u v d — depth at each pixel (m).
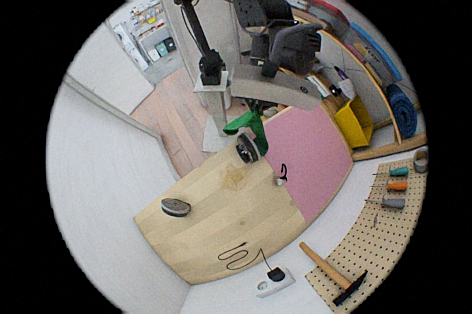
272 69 0.066
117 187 0.360
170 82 1.498
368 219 0.138
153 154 0.969
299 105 0.094
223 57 0.802
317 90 0.077
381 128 0.287
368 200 0.174
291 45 0.073
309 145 0.425
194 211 0.378
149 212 0.367
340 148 0.429
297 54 0.080
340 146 0.431
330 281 0.081
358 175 0.337
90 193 0.160
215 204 0.385
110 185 0.313
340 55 0.296
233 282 0.280
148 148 0.923
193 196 0.387
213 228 0.370
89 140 0.219
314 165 0.412
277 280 0.190
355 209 0.229
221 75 0.503
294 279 0.174
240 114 1.405
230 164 0.408
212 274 0.328
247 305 0.133
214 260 0.344
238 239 0.365
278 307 0.088
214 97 0.605
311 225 0.372
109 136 0.413
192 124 1.373
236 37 0.542
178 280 0.282
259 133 0.312
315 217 0.379
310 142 0.427
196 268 0.331
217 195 0.390
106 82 0.524
